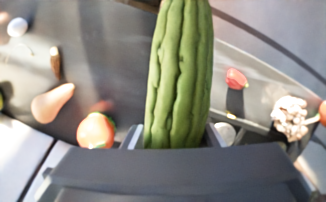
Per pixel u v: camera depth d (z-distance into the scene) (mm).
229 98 473
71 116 485
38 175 371
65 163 70
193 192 58
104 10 393
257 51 1270
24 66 432
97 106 476
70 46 420
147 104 115
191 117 108
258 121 500
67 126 496
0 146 374
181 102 102
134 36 417
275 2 1129
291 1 1114
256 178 58
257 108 485
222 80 456
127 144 111
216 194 57
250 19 1186
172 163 71
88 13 394
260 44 1250
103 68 441
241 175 60
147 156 76
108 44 422
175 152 78
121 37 417
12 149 390
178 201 56
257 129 491
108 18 400
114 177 64
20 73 438
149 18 403
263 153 70
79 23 401
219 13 1178
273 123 504
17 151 394
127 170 68
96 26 406
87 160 73
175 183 60
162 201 56
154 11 1175
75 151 79
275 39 1233
